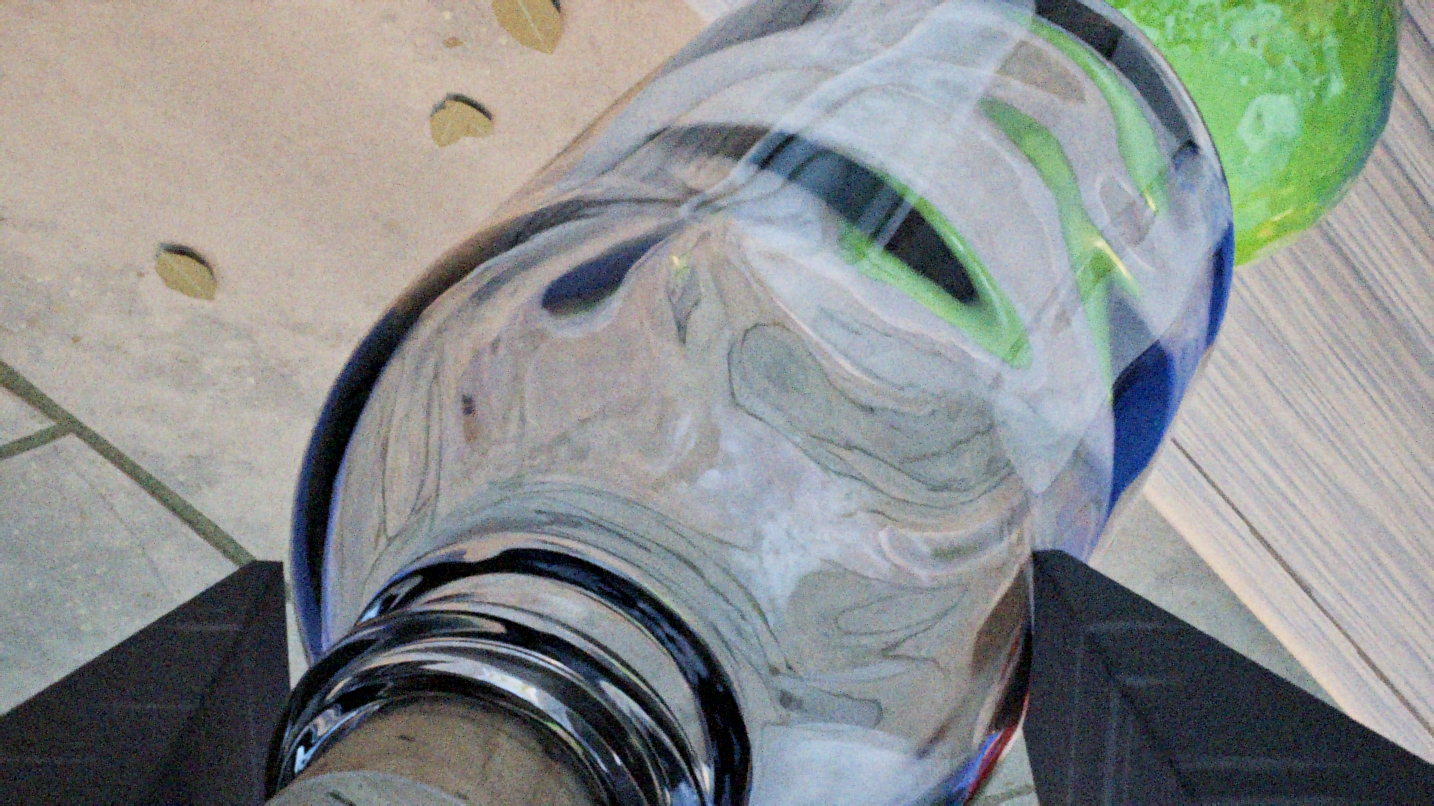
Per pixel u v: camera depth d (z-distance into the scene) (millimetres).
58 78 1718
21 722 156
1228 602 2060
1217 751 153
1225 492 516
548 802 152
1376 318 484
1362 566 530
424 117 1736
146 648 165
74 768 151
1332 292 479
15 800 148
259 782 172
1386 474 512
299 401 1919
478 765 151
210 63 1708
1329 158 394
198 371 1899
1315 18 383
